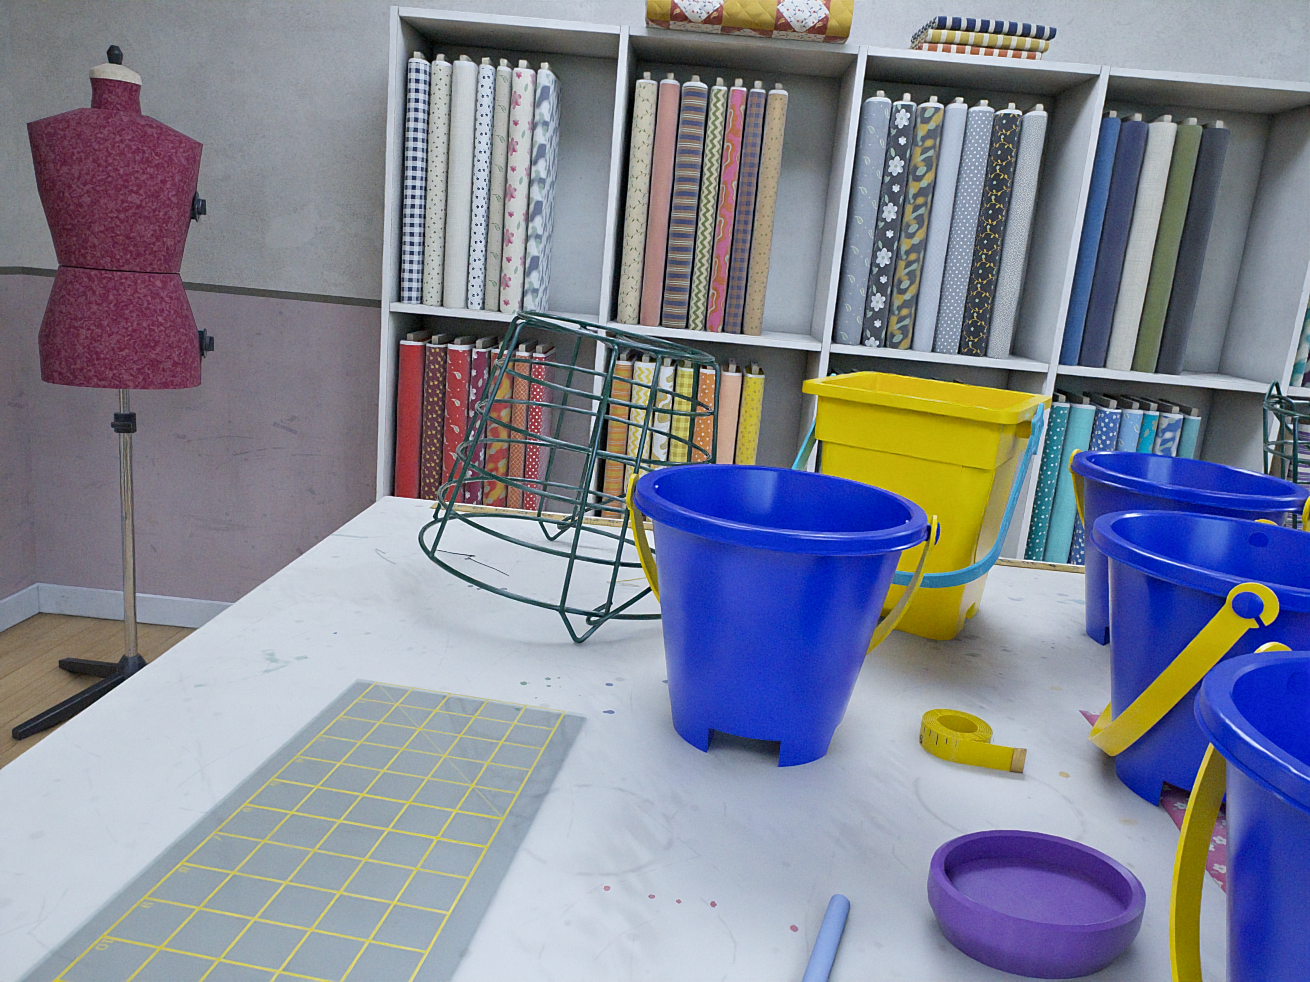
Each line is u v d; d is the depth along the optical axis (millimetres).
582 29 2224
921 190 2294
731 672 564
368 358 2727
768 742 614
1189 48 2454
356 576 843
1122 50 2463
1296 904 314
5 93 2598
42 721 2259
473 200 2357
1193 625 533
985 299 2340
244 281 2700
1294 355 2291
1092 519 831
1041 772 607
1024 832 483
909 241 2323
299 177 2633
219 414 2783
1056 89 2389
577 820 510
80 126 2098
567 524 981
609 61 2511
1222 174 2491
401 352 2439
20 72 2614
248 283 2700
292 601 774
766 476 679
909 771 593
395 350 2461
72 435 2819
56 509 2869
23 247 2712
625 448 2492
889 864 497
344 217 2649
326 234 2661
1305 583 620
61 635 2783
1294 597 492
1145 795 583
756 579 537
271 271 2690
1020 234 2296
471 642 726
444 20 2247
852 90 2246
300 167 2628
